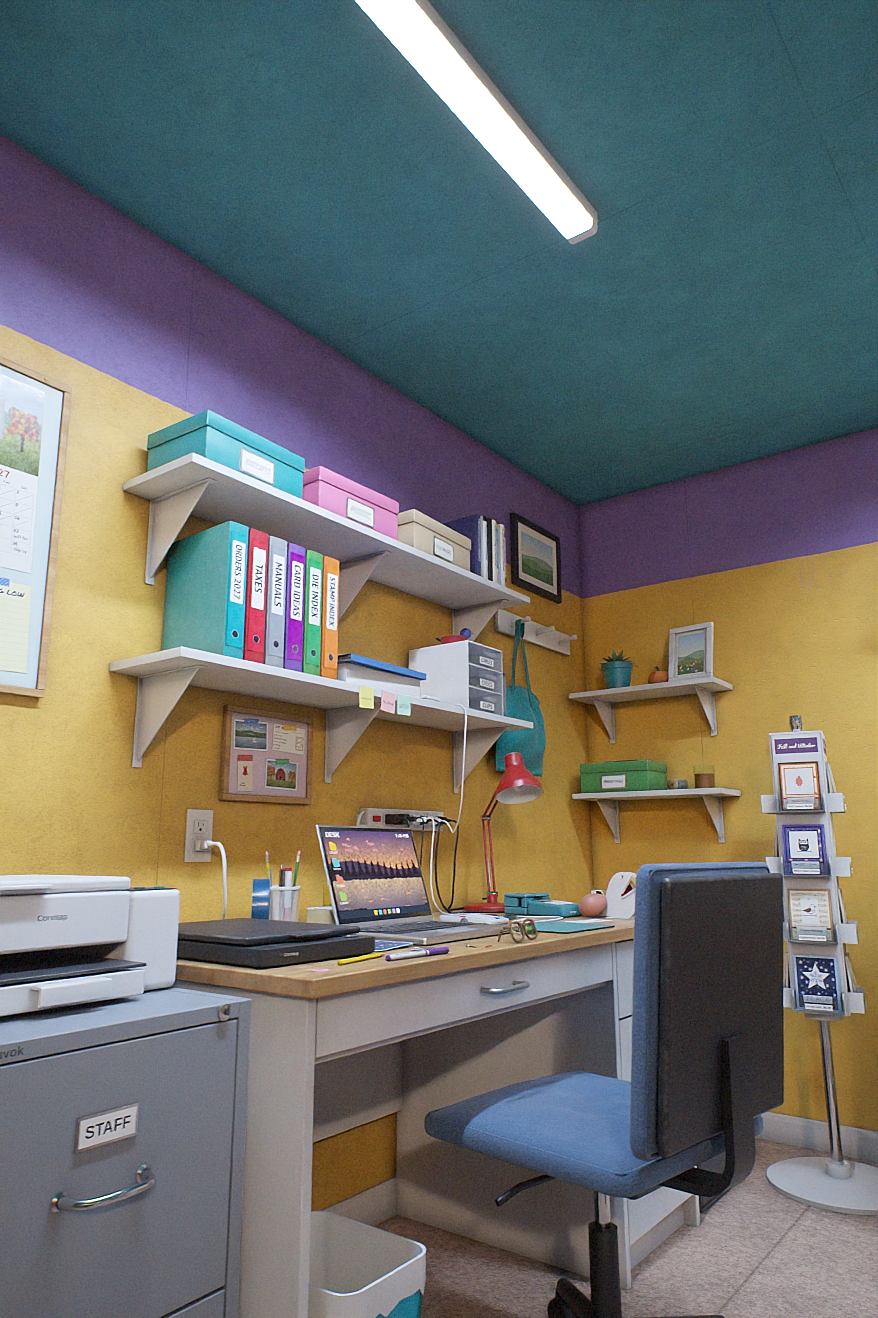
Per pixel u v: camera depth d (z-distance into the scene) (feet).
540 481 11.211
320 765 7.402
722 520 10.735
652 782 10.217
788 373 8.693
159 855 6.045
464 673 8.042
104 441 6.118
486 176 6.145
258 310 7.508
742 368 8.597
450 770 8.876
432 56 5.038
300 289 7.370
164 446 6.158
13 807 5.285
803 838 8.421
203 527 6.722
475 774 9.223
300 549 6.438
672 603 10.956
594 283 7.300
